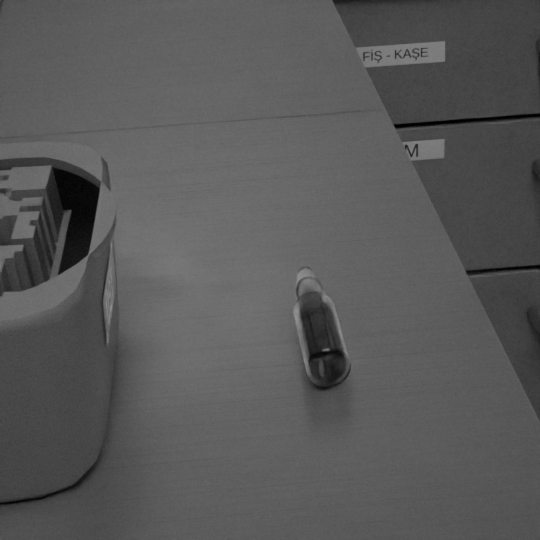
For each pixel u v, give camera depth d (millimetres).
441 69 1172
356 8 1144
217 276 395
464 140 1199
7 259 317
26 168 361
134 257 408
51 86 535
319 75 534
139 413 336
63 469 307
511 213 1230
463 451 317
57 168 363
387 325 368
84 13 614
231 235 418
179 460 319
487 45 1167
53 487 307
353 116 496
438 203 1220
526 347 1286
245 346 361
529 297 1265
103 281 330
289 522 297
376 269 395
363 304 378
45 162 364
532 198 1227
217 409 336
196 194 444
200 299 384
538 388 1304
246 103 512
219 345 362
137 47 571
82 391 305
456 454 316
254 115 501
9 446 300
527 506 299
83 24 601
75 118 506
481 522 295
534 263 1252
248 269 398
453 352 355
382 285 387
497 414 330
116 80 538
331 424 329
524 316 1273
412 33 1157
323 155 467
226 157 469
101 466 318
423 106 1183
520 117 1203
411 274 392
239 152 472
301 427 328
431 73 1172
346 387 342
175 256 407
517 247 1244
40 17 612
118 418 335
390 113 1183
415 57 1165
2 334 289
